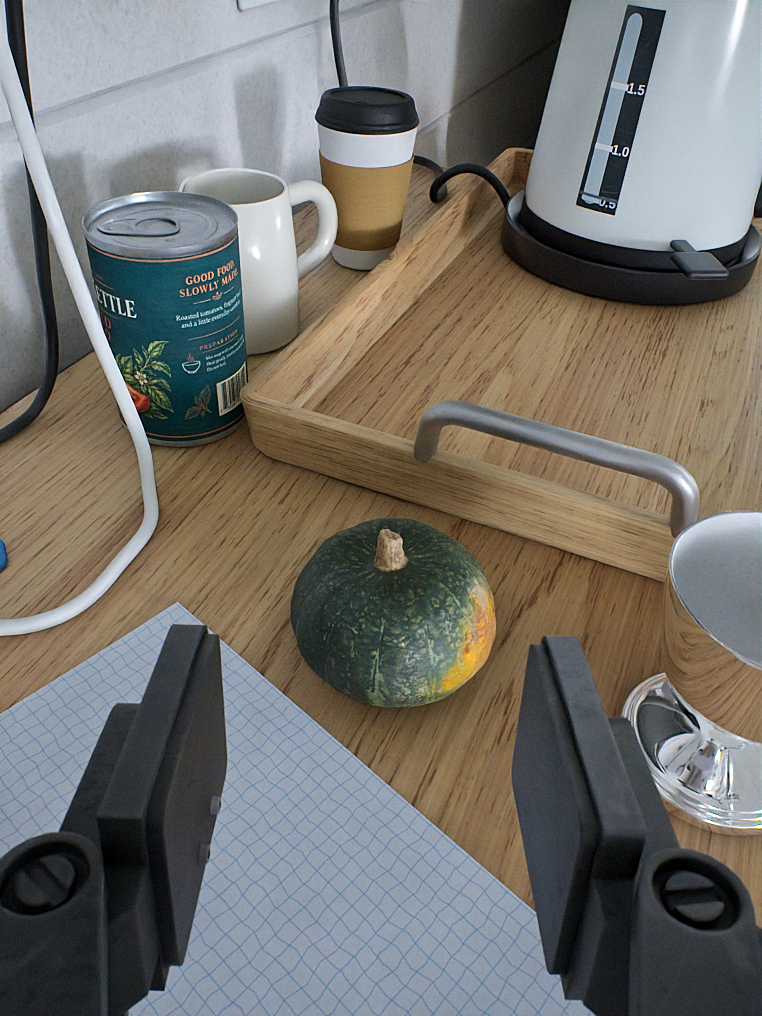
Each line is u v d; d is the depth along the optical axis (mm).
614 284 526
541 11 1208
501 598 334
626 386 454
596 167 506
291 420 368
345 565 277
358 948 228
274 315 461
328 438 366
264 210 425
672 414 435
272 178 456
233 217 371
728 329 513
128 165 493
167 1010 214
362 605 263
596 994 97
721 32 451
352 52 709
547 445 310
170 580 333
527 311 518
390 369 456
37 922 83
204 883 240
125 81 470
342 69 642
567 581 343
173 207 378
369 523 298
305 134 677
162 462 392
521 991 222
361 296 464
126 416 350
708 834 260
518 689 299
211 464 392
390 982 222
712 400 447
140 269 340
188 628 124
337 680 271
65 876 89
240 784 264
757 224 635
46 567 335
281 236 441
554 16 1283
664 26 454
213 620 318
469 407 318
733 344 498
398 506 375
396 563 274
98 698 287
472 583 276
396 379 448
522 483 337
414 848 251
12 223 425
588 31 485
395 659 259
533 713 124
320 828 254
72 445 399
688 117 475
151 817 95
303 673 300
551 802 111
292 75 632
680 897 90
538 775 119
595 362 473
